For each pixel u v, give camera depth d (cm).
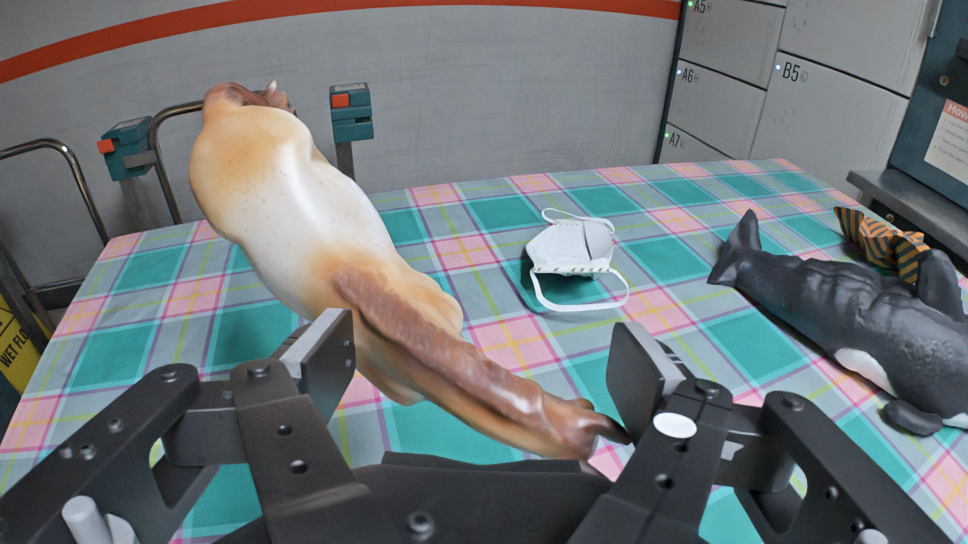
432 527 5.1
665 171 74.7
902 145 86.0
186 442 7.7
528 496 5.8
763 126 132.8
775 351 39.1
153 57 121.0
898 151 87.5
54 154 124.4
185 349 37.9
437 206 61.2
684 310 44.2
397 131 164.5
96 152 130.7
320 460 5.4
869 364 33.0
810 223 61.7
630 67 173.6
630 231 57.0
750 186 71.9
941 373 27.8
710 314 43.7
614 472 29.6
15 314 95.9
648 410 9.5
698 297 46.0
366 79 149.7
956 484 24.4
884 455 28.2
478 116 169.9
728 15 134.4
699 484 5.1
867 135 95.9
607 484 6.0
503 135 177.6
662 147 189.7
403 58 149.0
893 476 26.4
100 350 36.8
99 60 114.1
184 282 46.3
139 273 47.5
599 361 38.5
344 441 31.4
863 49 89.8
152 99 128.7
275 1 124.7
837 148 106.6
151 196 147.8
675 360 10.9
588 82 173.2
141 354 36.9
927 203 72.4
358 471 6.1
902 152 86.4
